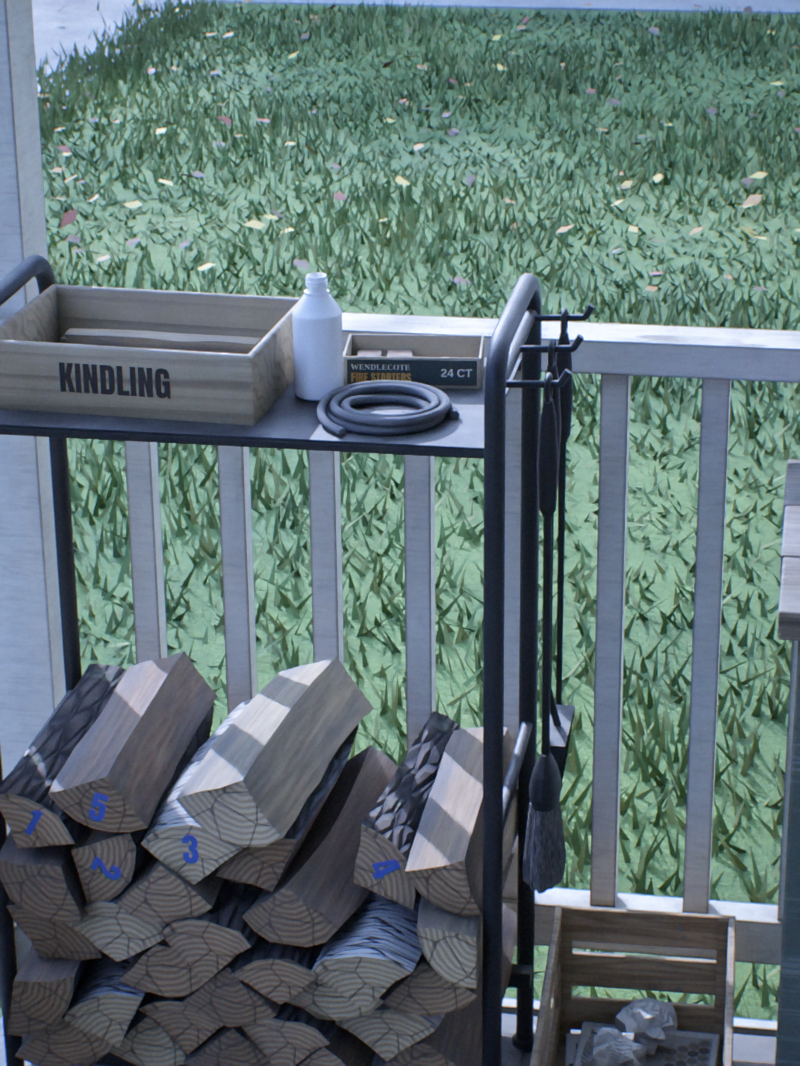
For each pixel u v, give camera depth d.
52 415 2.575
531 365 2.732
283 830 2.644
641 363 2.804
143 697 2.880
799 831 2.486
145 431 2.525
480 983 2.691
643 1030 2.961
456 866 2.641
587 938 3.005
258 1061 2.756
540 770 2.613
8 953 2.782
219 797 2.639
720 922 2.969
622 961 3.010
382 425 2.500
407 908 2.727
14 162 2.834
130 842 2.683
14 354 2.569
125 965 2.797
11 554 3.022
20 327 2.666
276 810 2.653
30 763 2.754
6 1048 2.831
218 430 2.525
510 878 3.102
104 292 2.751
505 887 3.108
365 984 2.645
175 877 2.675
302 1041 2.717
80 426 2.541
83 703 2.912
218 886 2.717
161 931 2.690
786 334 2.819
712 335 2.818
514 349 2.570
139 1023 2.786
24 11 2.831
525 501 2.794
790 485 2.701
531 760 2.915
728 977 2.846
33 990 2.734
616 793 3.032
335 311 2.580
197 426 2.538
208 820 2.647
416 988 2.676
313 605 3.009
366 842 2.680
